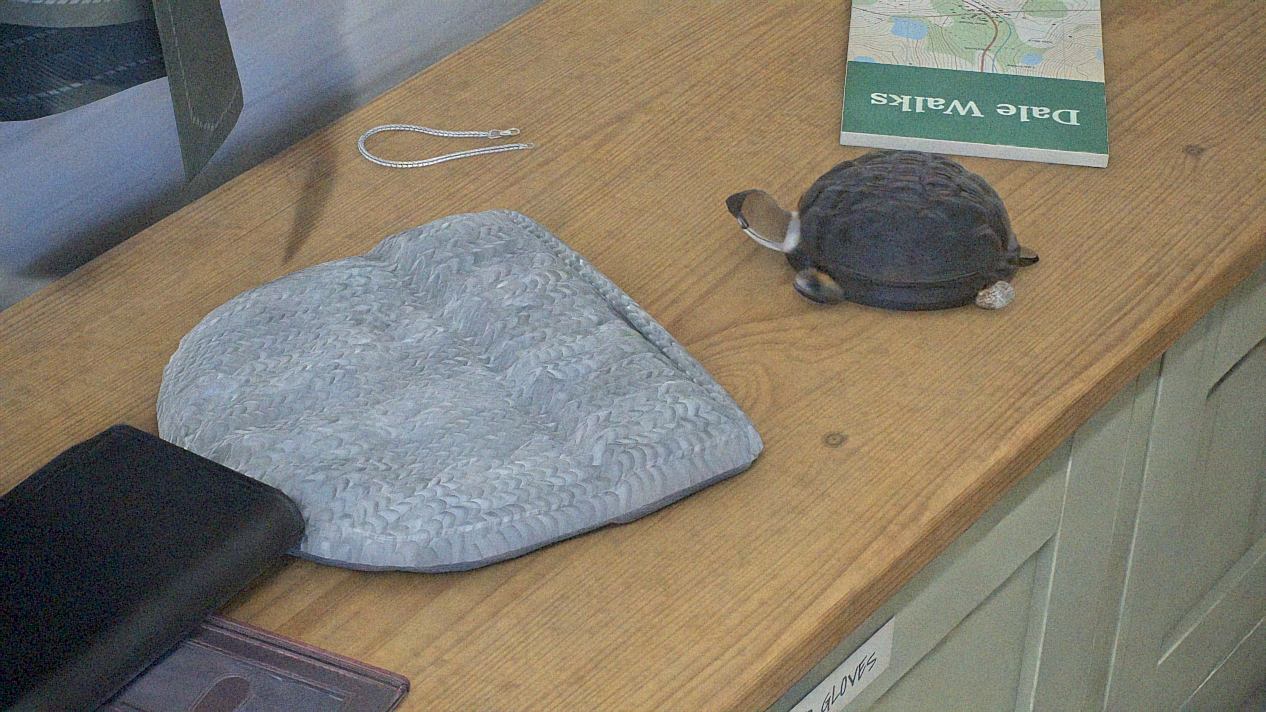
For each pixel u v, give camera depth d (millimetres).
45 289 1326
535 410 1224
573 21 1547
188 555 1114
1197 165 1454
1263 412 1611
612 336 1254
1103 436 1397
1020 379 1299
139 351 1289
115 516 1136
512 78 1496
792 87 1500
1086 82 1500
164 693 1099
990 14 1555
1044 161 1449
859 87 1487
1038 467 1345
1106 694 1550
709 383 1237
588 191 1411
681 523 1206
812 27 1553
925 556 1224
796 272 1361
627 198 1408
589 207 1400
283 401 1213
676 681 1127
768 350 1309
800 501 1222
